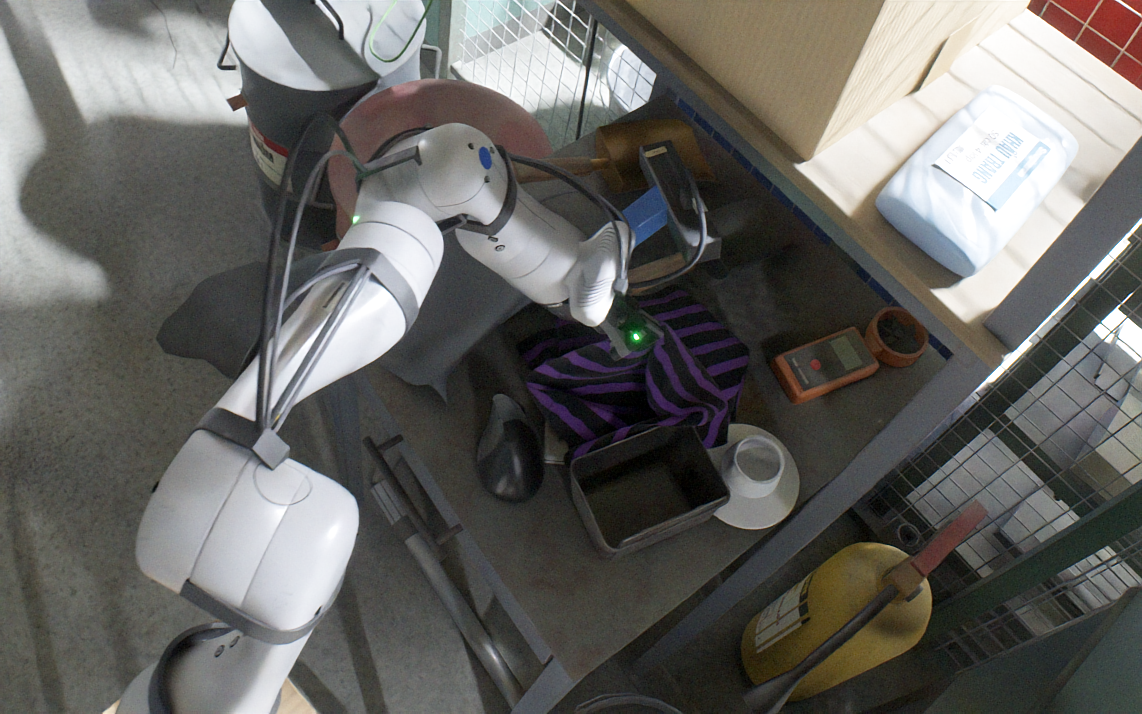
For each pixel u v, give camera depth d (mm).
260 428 483
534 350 1067
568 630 840
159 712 479
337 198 1547
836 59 661
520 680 1472
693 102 822
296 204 2015
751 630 1458
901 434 720
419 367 1041
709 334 1045
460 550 1644
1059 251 540
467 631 1507
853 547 1235
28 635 1485
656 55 829
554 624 844
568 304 794
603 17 897
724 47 764
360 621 1542
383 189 715
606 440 922
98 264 2081
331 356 566
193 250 2122
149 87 2495
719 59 775
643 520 920
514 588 871
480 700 1446
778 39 705
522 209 747
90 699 1415
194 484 457
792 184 744
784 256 1172
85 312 1988
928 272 646
